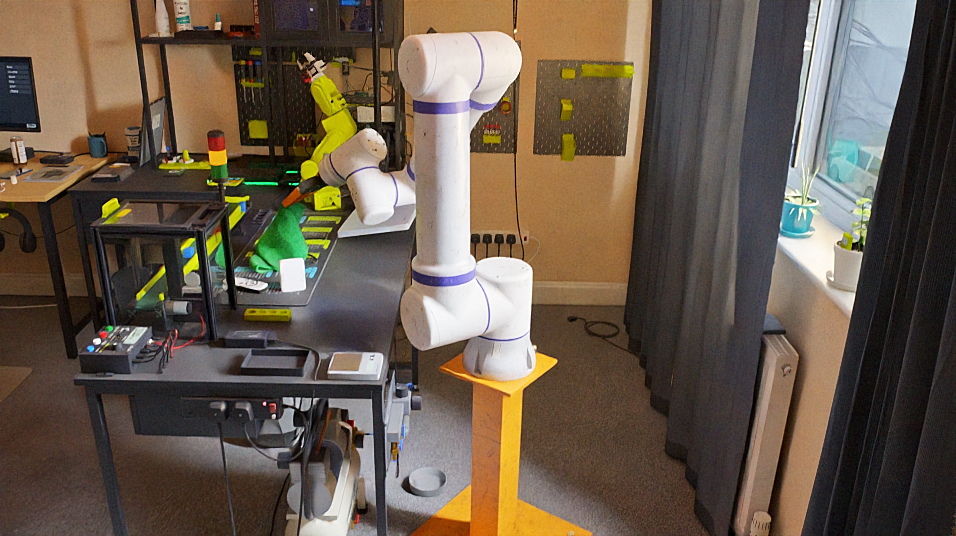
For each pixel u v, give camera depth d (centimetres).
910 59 126.2
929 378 126.3
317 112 369.3
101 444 190.0
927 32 118.9
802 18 176.7
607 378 337.5
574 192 384.9
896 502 135.2
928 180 120.4
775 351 200.6
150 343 194.2
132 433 291.9
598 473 276.4
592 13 353.3
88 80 362.8
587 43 358.3
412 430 298.5
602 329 380.5
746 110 206.0
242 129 370.8
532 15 353.5
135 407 208.9
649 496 265.2
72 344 339.3
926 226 122.8
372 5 274.9
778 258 221.4
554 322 386.5
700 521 254.0
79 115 368.9
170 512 252.2
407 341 364.8
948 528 122.6
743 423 215.4
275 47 356.7
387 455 195.7
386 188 223.4
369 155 221.9
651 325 316.7
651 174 323.3
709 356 247.3
